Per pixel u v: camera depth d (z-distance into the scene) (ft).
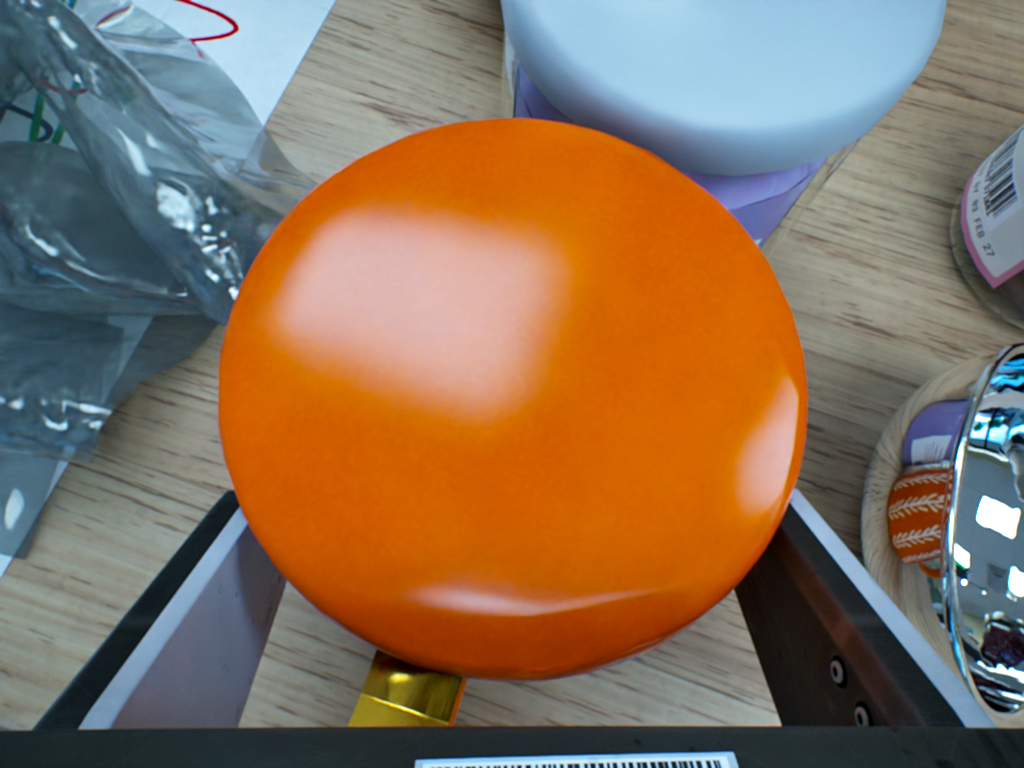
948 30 0.873
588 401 0.351
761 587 0.370
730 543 0.335
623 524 0.333
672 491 0.339
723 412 0.353
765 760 0.185
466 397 0.350
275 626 0.632
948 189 0.799
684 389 0.355
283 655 0.625
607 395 0.352
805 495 0.683
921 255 0.771
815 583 0.316
